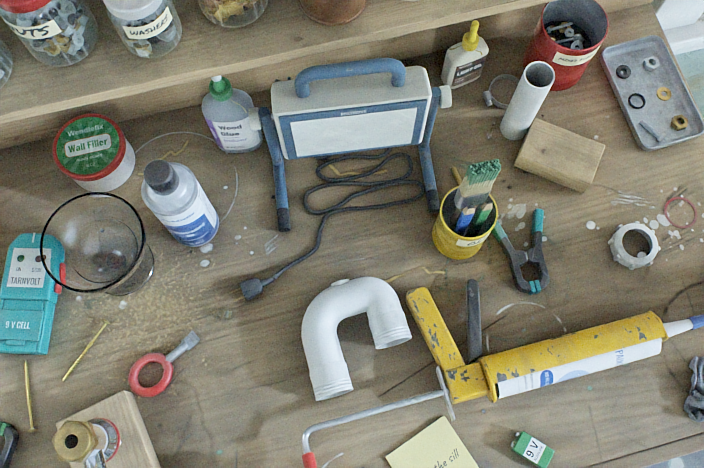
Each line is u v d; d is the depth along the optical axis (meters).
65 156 0.928
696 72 1.440
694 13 1.147
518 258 0.929
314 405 0.886
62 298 0.928
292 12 0.755
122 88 0.726
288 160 0.992
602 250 0.952
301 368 0.900
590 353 0.851
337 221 0.964
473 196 0.808
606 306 0.927
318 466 0.863
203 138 1.003
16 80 0.727
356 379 0.896
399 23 0.751
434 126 1.010
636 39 1.034
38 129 0.973
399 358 0.905
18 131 0.965
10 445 0.852
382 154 0.990
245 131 0.933
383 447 0.870
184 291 0.932
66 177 0.983
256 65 0.748
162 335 0.913
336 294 0.886
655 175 0.987
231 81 0.983
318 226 0.961
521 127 0.964
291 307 0.925
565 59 0.947
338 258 0.947
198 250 0.950
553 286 0.936
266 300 0.928
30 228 0.959
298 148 0.860
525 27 1.050
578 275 0.941
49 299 0.901
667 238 0.958
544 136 0.963
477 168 0.748
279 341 0.911
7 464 0.854
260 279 0.937
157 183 0.777
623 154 0.997
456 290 0.933
